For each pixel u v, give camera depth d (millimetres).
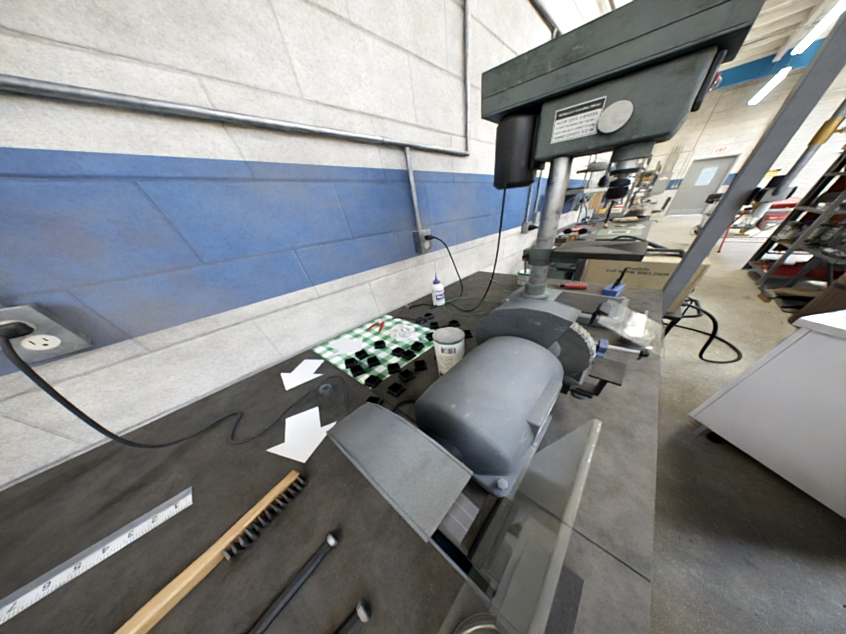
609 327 704
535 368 307
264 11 448
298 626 244
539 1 974
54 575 299
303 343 765
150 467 427
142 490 390
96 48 342
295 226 622
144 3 357
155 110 390
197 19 396
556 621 160
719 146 6807
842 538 716
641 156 520
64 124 345
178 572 292
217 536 322
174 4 376
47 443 443
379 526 316
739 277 2652
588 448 387
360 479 374
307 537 312
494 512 118
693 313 2018
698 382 1321
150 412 539
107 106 365
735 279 2610
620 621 229
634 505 312
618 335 678
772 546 714
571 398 485
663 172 7757
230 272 555
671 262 1213
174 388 556
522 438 244
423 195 917
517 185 696
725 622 599
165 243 462
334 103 586
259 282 607
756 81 5918
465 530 155
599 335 687
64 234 377
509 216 1541
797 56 4956
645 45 409
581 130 533
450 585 261
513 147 631
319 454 420
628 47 420
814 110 5668
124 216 414
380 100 666
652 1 381
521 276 1111
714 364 1438
